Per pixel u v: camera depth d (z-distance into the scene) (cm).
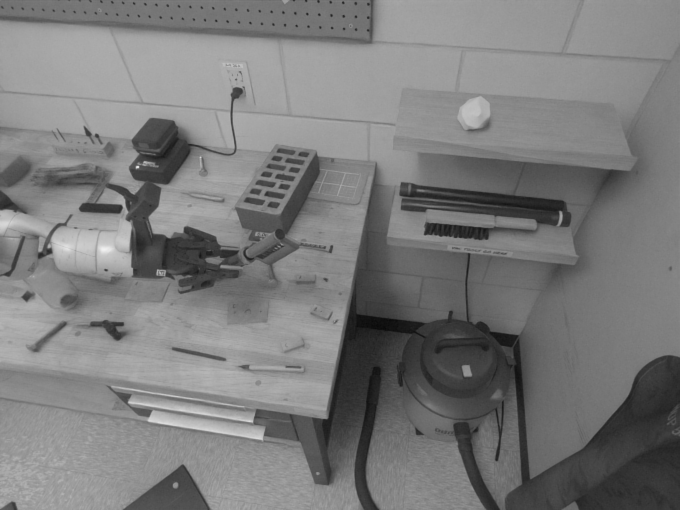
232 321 91.6
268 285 96.4
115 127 128.6
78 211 112.1
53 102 125.1
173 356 87.2
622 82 96.7
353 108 111.8
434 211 112.9
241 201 103.7
